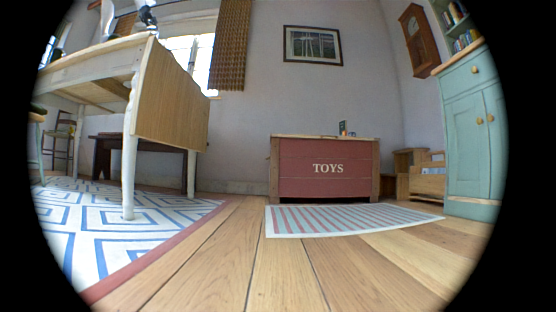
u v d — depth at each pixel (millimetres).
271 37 1992
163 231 608
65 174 1541
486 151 539
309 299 303
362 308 254
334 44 1959
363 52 1957
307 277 391
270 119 1891
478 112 585
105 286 231
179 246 518
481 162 567
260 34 1999
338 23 2004
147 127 699
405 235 595
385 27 1996
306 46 1960
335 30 1968
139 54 700
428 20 1233
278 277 393
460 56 639
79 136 1422
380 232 671
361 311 246
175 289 300
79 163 1893
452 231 522
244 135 1880
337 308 266
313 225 816
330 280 370
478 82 563
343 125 1641
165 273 352
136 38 663
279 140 1404
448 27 867
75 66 725
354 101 1894
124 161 658
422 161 1397
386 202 1333
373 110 1881
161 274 344
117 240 444
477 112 591
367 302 268
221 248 546
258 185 1809
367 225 770
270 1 2056
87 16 1850
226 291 324
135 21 2097
